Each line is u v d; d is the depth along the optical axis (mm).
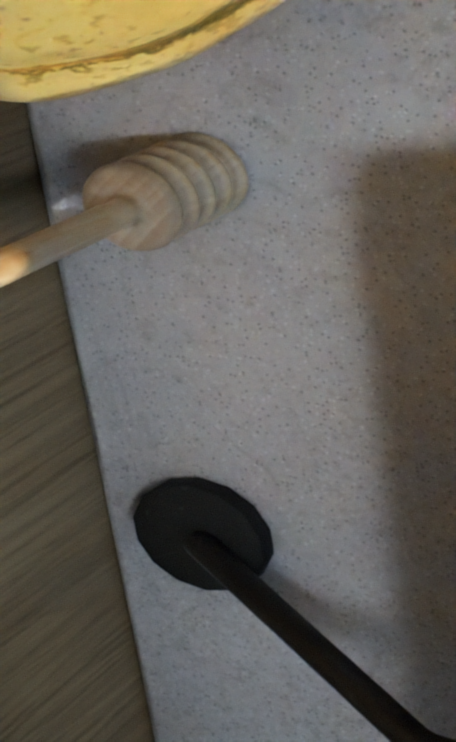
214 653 422
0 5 256
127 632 434
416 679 396
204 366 381
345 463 376
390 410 363
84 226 323
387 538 380
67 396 400
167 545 405
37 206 381
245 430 384
